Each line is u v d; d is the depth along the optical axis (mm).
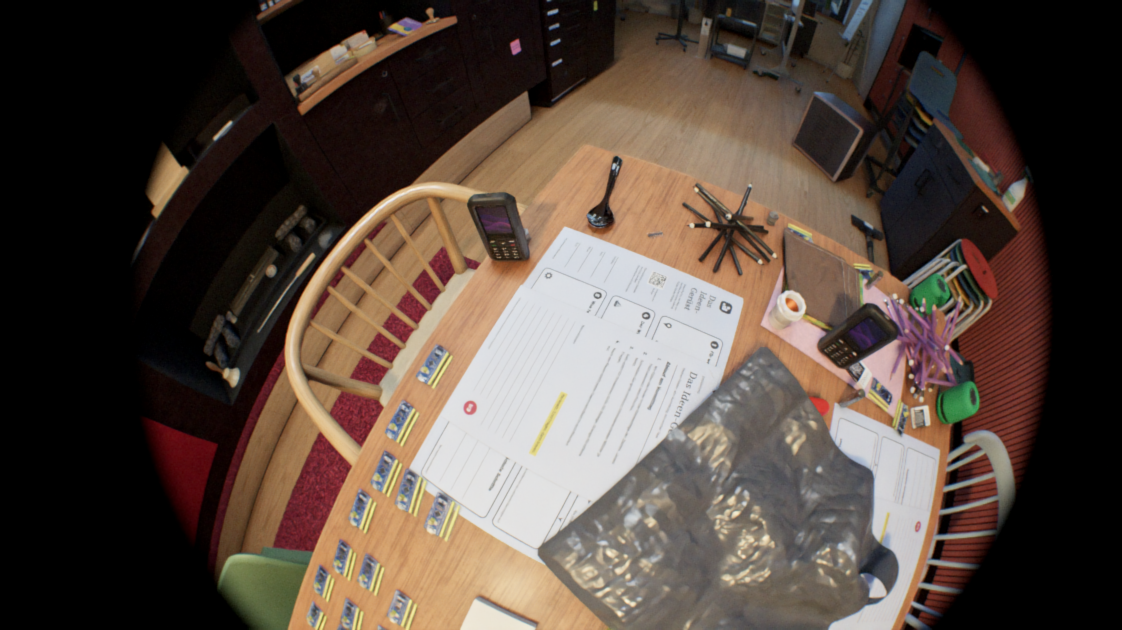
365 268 1301
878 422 335
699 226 444
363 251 1251
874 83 2247
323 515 850
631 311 428
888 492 284
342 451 374
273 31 468
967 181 652
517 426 360
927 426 318
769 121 2048
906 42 1351
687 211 514
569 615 256
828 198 1625
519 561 288
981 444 315
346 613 219
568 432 357
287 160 751
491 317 429
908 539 238
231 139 422
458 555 287
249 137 481
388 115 956
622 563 268
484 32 1110
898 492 280
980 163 610
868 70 2564
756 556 257
